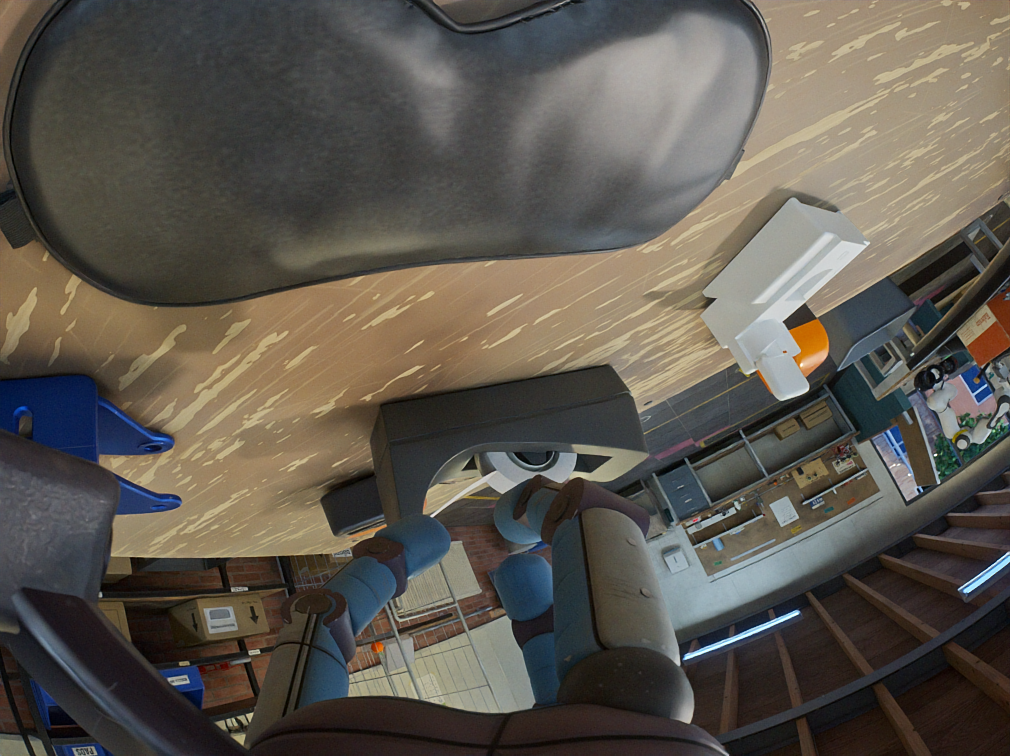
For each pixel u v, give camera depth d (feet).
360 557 0.460
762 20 0.329
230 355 0.552
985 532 12.678
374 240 0.427
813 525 20.212
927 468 13.055
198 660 4.901
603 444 0.885
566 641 0.220
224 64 0.236
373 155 0.345
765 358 0.804
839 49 0.401
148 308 0.434
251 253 0.382
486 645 14.750
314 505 1.173
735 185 0.591
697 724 11.865
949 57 0.421
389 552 0.472
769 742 8.420
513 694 14.168
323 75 0.272
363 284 0.533
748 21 0.320
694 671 17.244
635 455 0.921
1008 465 15.861
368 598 0.411
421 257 0.486
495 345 0.765
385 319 0.606
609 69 0.336
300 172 0.334
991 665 5.393
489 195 0.424
